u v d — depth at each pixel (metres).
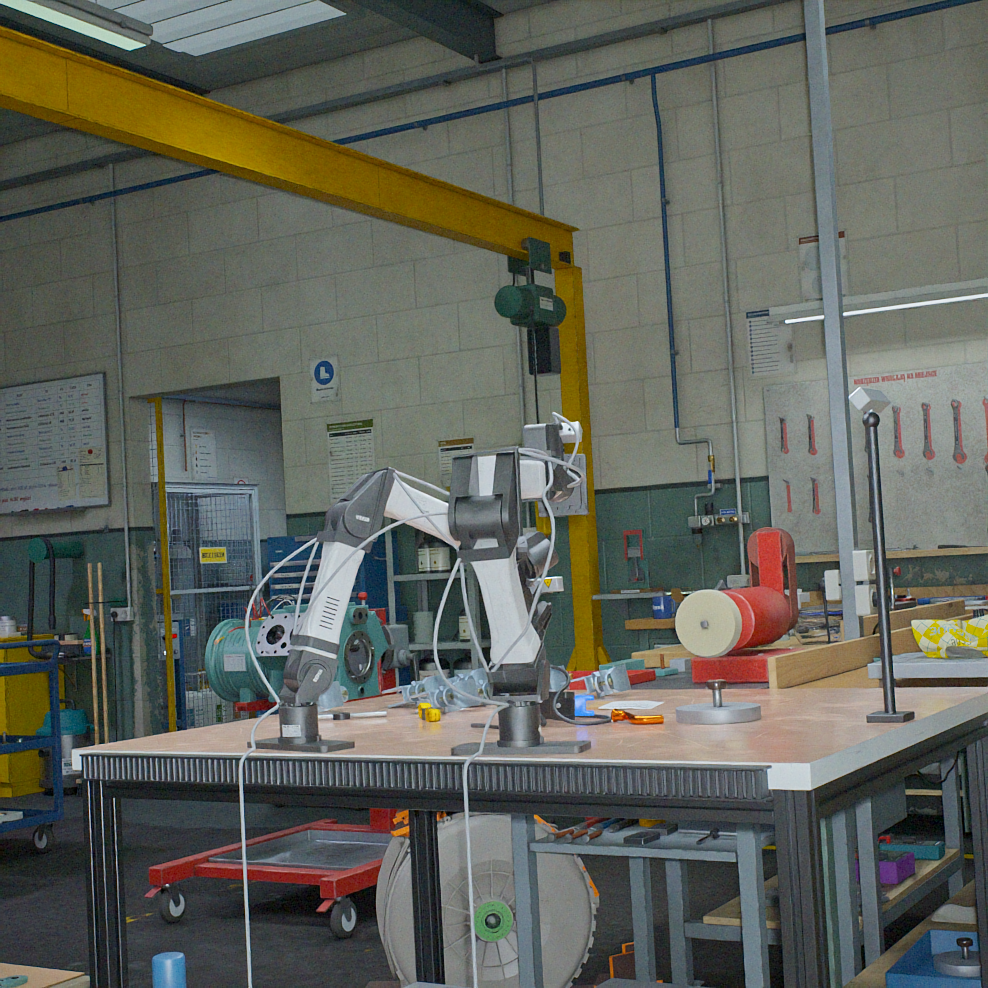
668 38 7.306
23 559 9.417
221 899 5.661
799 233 6.969
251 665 5.387
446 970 3.875
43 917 5.514
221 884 5.943
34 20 7.498
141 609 8.965
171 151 5.043
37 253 9.392
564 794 2.140
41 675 9.068
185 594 11.888
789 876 2.016
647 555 7.205
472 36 7.590
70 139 9.265
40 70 4.569
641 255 7.362
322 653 2.491
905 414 6.700
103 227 9.120
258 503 13.174
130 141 4.905
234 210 8.621
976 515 6.542
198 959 4.773
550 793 2.151
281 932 5.078
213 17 7.465
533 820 3.582
